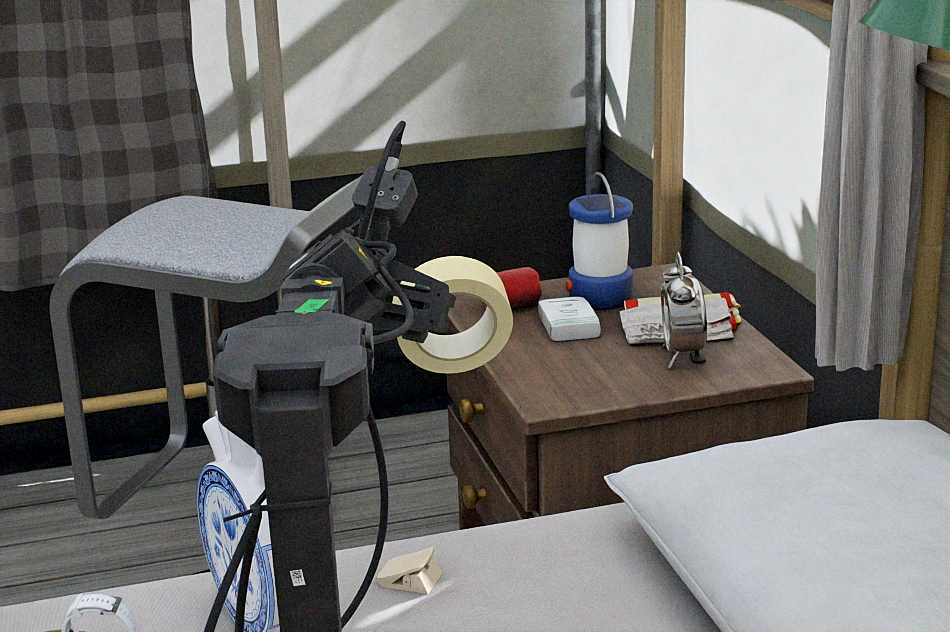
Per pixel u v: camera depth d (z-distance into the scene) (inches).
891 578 56.90
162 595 67.36
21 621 65.86
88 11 106.06
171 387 107.10
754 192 104.11
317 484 41.13
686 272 86.66
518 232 131.44
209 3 118.10
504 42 125.67
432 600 66.36
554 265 133.53
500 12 124.77
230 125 121.78
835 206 74.15
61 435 128.23
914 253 75.84
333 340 41.89
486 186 129.47
